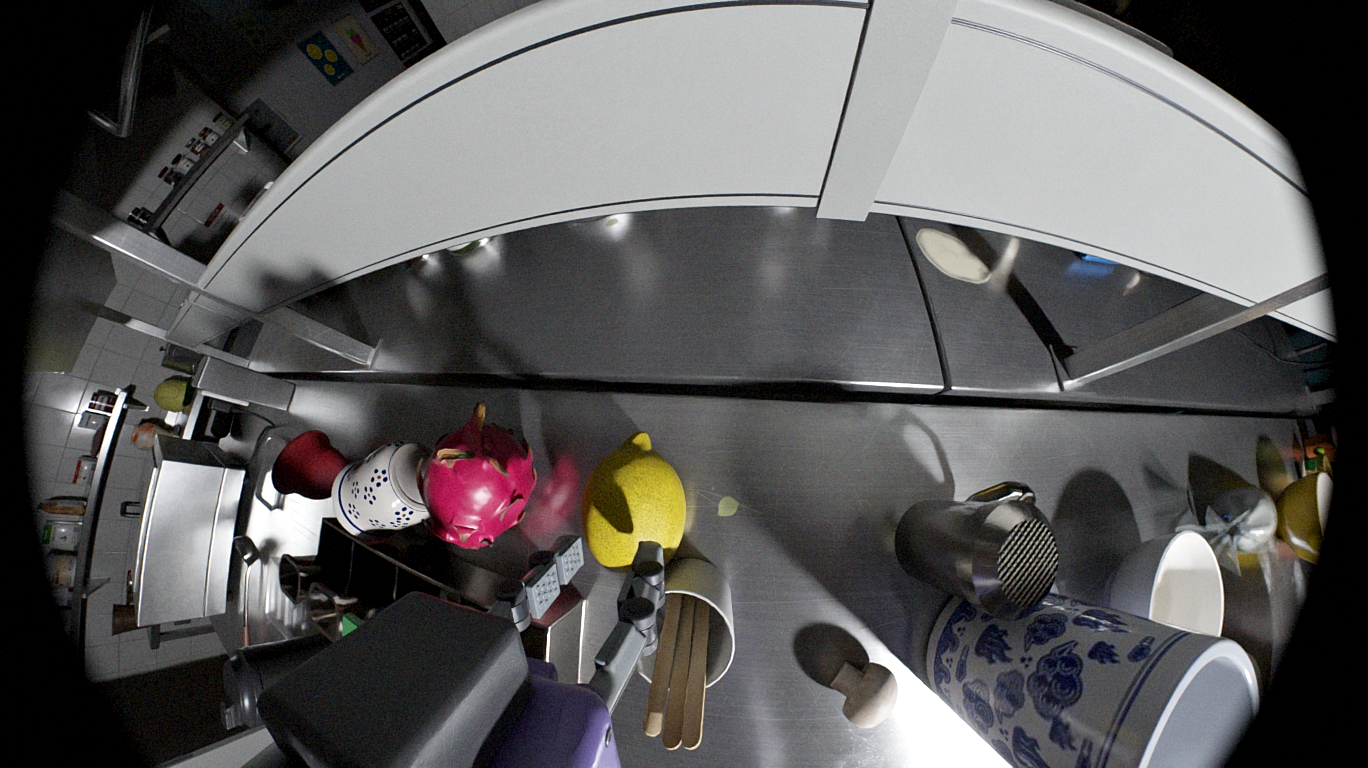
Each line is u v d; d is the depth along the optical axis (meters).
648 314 0.290
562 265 0.332
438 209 0.107
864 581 0.189
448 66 0.053
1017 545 0.104
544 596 0.106
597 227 0.344
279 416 0.381
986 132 0.056
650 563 0.119
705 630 0.162
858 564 0.194
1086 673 0.057
